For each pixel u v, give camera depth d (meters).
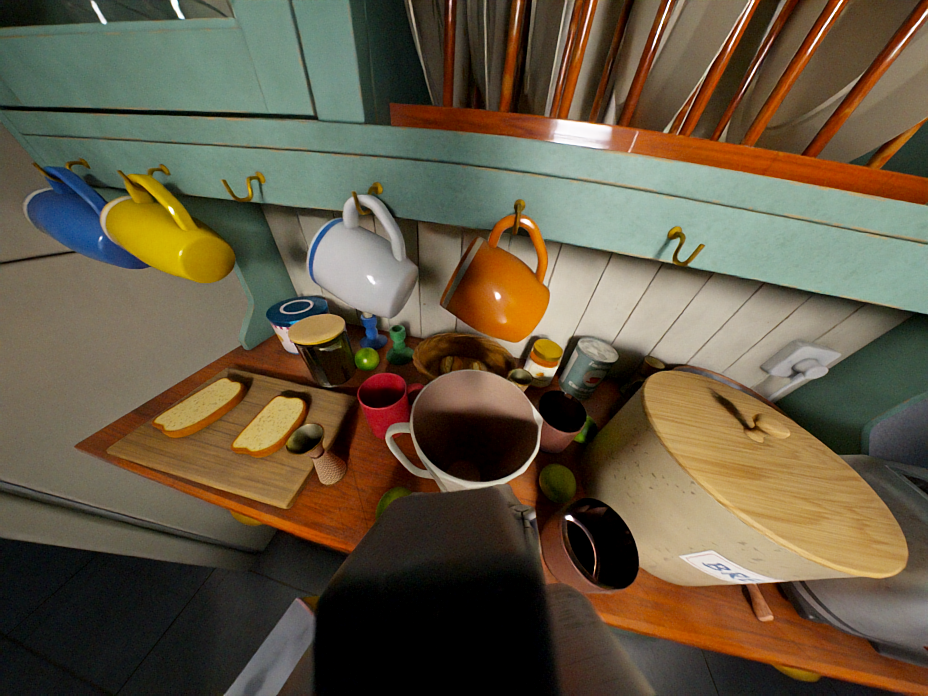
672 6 0.128
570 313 0.497
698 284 0.402
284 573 0.798
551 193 0.167
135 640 0.627
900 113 0.130
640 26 0.181
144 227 0.202
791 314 0.398
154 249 0.208
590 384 0.473
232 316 0.580
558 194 0.167
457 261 0.474
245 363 0.488
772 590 0.264
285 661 0.192
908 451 0.562
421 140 0.162
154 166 0.211
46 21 0.214
